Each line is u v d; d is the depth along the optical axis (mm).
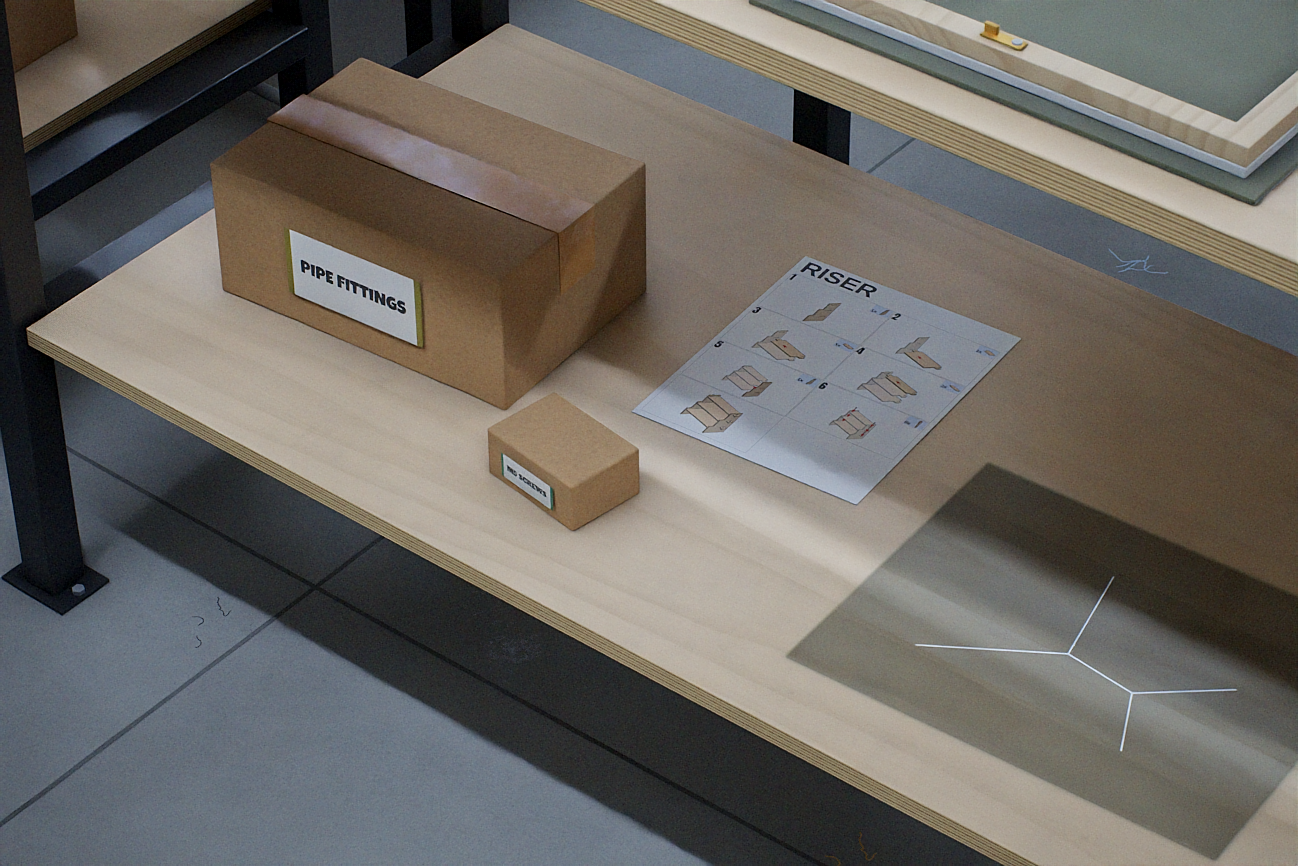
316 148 2704
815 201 2869
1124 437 2604
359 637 2870
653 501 2545
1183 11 1958
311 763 2745
